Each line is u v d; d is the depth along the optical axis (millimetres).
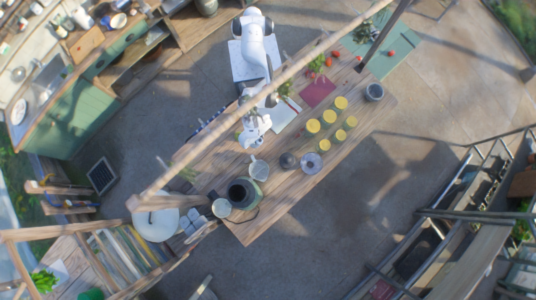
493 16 2814
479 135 2494
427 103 2547
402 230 2343
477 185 1830
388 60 2019
